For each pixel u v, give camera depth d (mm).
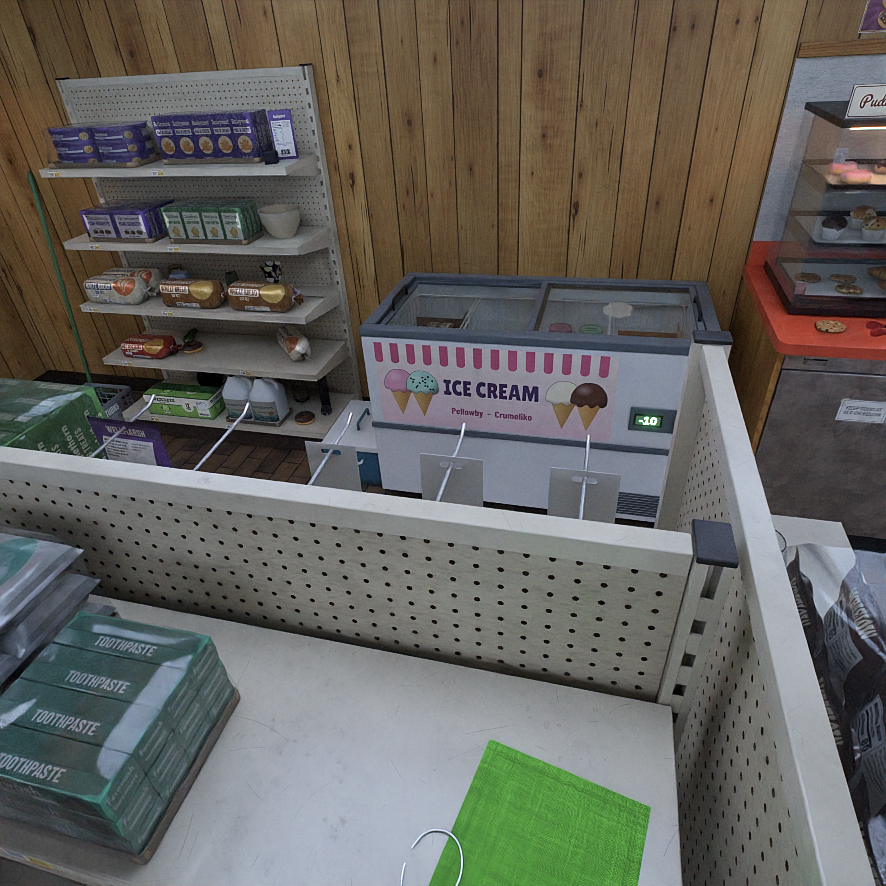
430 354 2257
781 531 970
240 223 2522
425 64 2342
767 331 2016
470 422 2388
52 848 550
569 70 2234
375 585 666
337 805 567
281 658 706
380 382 2388
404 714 639
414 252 2791
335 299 2921
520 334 2141
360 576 664
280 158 2484
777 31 2022
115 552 762
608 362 2093
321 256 2870
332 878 518
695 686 607
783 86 2101
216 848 543
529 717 629
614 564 555
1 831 565
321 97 2508
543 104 2318
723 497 722
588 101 2275
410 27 2285
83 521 741
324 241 2746
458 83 2351
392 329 2241
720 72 2124
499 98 2344
